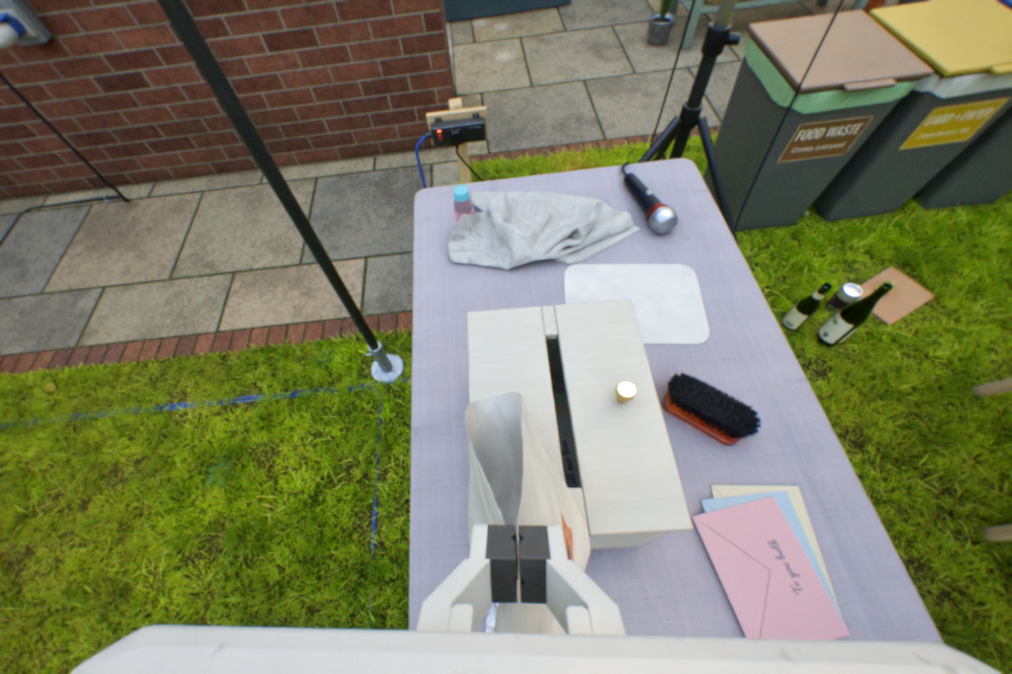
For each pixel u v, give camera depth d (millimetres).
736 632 508
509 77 2545
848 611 509
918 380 1392
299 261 1911
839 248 1707
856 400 1382
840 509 566
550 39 2737
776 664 88
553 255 796
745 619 508
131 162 2184
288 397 1557
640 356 487
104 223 2149
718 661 89
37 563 1324
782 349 690
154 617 1229
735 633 507
